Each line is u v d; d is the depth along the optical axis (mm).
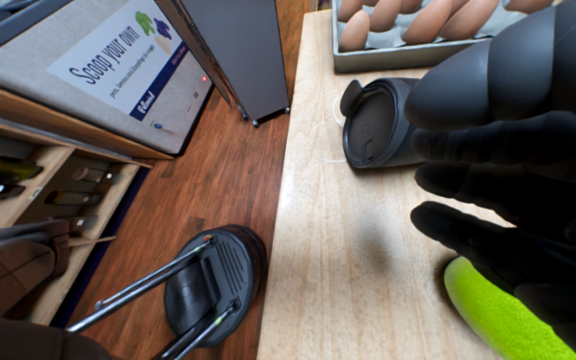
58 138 937
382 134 99
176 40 1087
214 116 1387
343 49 191
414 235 121
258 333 689
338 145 168
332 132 177
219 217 960
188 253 583
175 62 1092
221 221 947
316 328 108
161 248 939
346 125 155
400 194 136
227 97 1004
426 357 94
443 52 174
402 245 120
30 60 532
